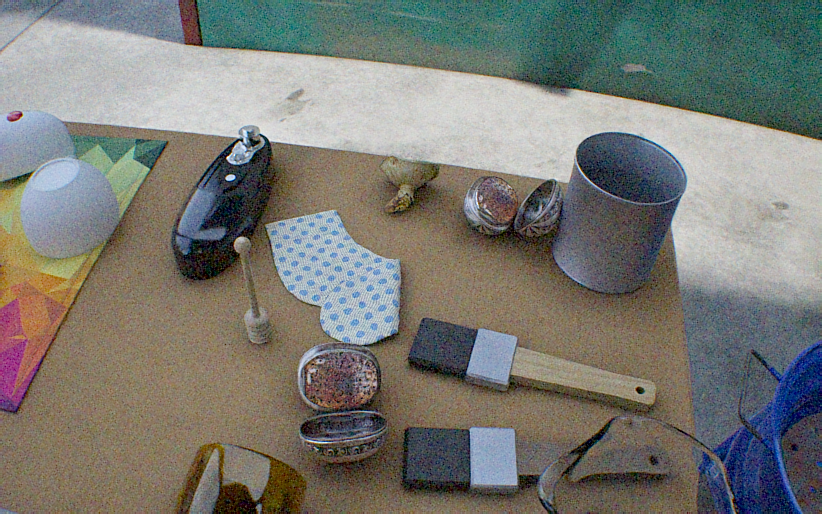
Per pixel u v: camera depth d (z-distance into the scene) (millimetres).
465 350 541
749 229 1923
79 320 560
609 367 548
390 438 497
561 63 2347
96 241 615
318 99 2294
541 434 503
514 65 2391
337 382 495
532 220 601
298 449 487
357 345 501
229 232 593
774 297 1731
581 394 524
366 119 2216
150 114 2219
